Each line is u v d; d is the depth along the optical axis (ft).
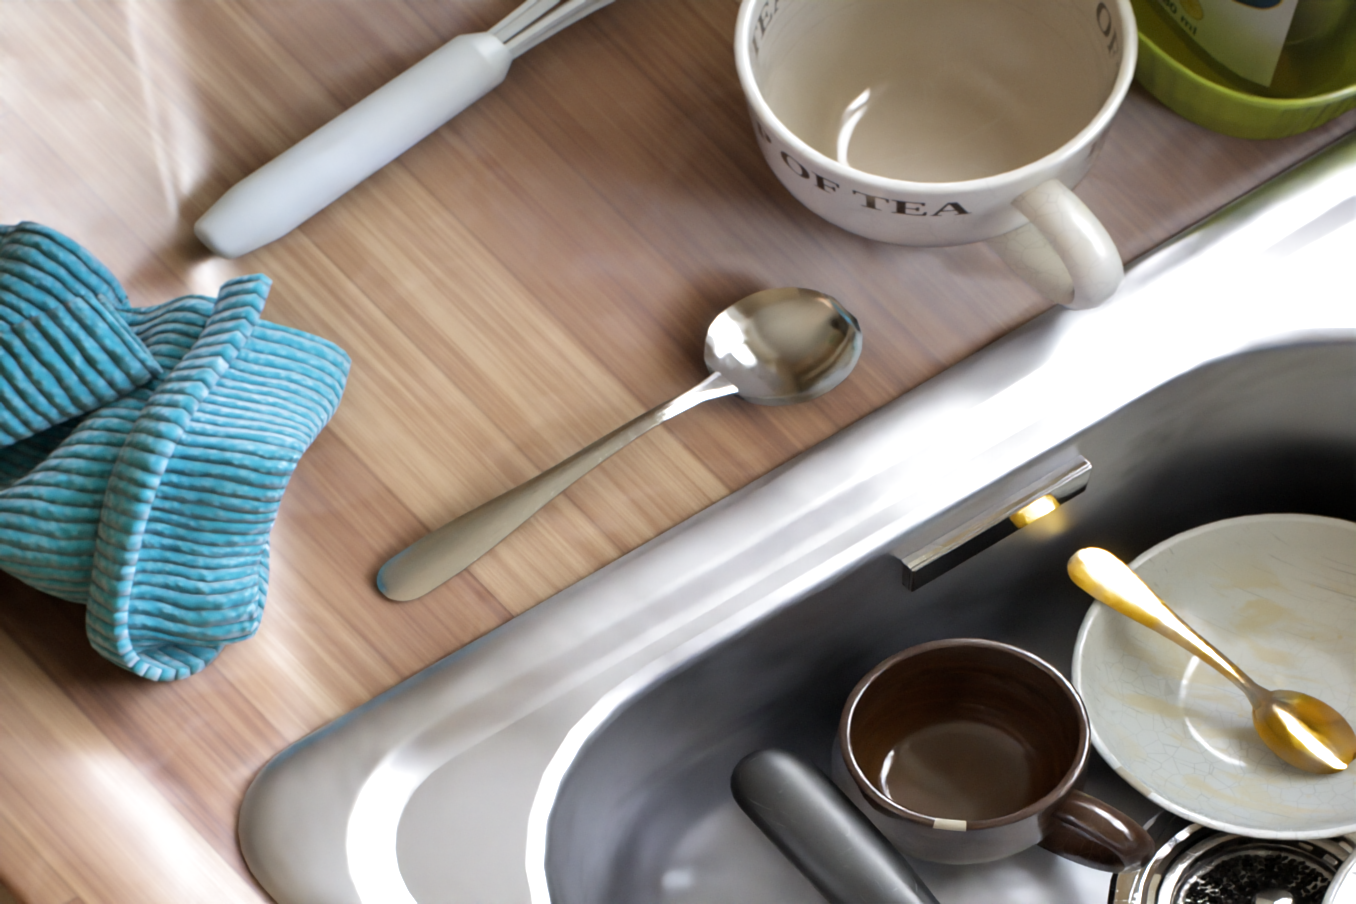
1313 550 3.546
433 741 3.054
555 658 3.067
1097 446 3.228
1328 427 3.404
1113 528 3.537
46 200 3.209
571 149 3.224
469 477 3.129
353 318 3.175
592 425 3.144
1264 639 3.605
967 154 3.196
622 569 3.089
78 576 2.987
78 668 3.075
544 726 3.072
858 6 3.135
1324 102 3.080
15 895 3.020
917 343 3.166
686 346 3.166
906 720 3.563
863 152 3.197
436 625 3.087
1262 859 3.636
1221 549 3.537
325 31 3.259
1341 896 3.467
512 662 3.062
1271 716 3.529
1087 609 3.624
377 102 3.143
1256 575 3.582
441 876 3.031
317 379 3.060
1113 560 3.463
